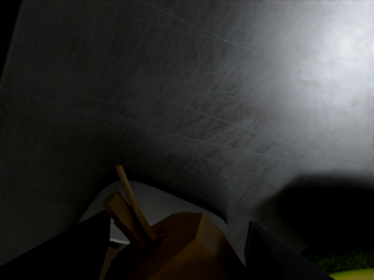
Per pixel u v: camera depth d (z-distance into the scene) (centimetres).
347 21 19.2
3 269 9.9
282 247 12.1
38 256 10.6
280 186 26.0
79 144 25.4
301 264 11.3
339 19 19.2
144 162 25.8
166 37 20.5
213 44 20.5
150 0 19.5
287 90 21.8
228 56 20.9
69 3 19.9
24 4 20.2
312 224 27.9
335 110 22.2
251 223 13.4
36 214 29.9
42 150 26.0
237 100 22.4
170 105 23.0
